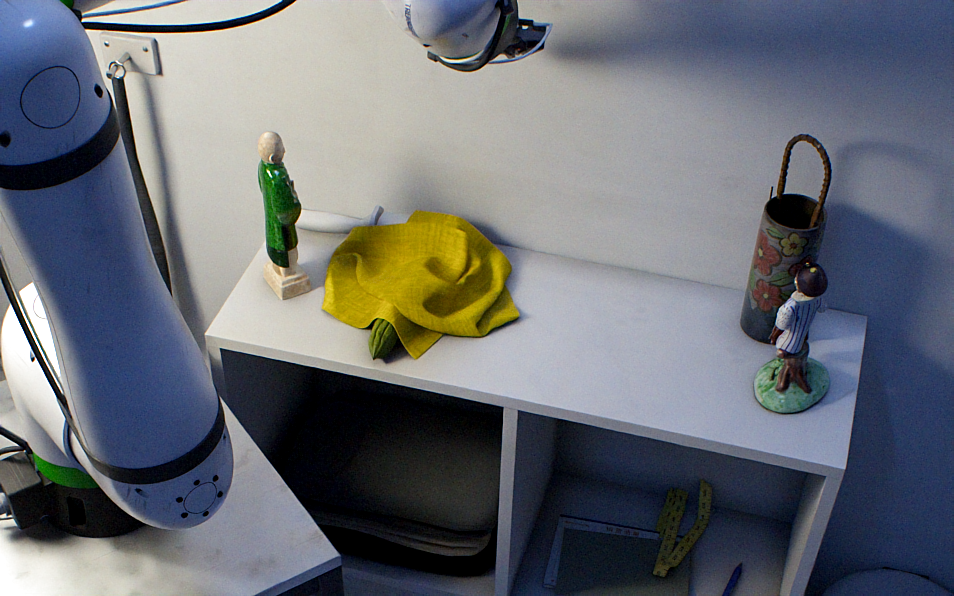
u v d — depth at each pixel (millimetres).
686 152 1555
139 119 1758
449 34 1147
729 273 1666
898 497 1859
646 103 1523
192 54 1655
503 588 1826
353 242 1697
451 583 1878
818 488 1580
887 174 1496
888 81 1413
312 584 1386
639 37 1464
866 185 1515
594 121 1561
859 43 1391
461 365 1587
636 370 1581
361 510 1823
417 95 1606
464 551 1846
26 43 819
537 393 1556
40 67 830
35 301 1250
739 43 1433
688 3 1416
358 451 1882
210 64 1659
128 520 1388
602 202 1644
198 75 1677
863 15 1366
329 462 1868
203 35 1629
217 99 1697
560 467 2009
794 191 1550
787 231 1484
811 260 1519
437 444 1892
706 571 1891
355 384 2007
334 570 1388
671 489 1967
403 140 1662
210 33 1624
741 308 1655
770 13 1397
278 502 1425
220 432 1159
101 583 1354
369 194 1741
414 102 1615
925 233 1537
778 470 1880
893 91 1419
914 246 1555
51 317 1018
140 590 1348
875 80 1416
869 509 1893
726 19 1417
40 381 1218
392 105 1628
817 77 1435
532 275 1695
